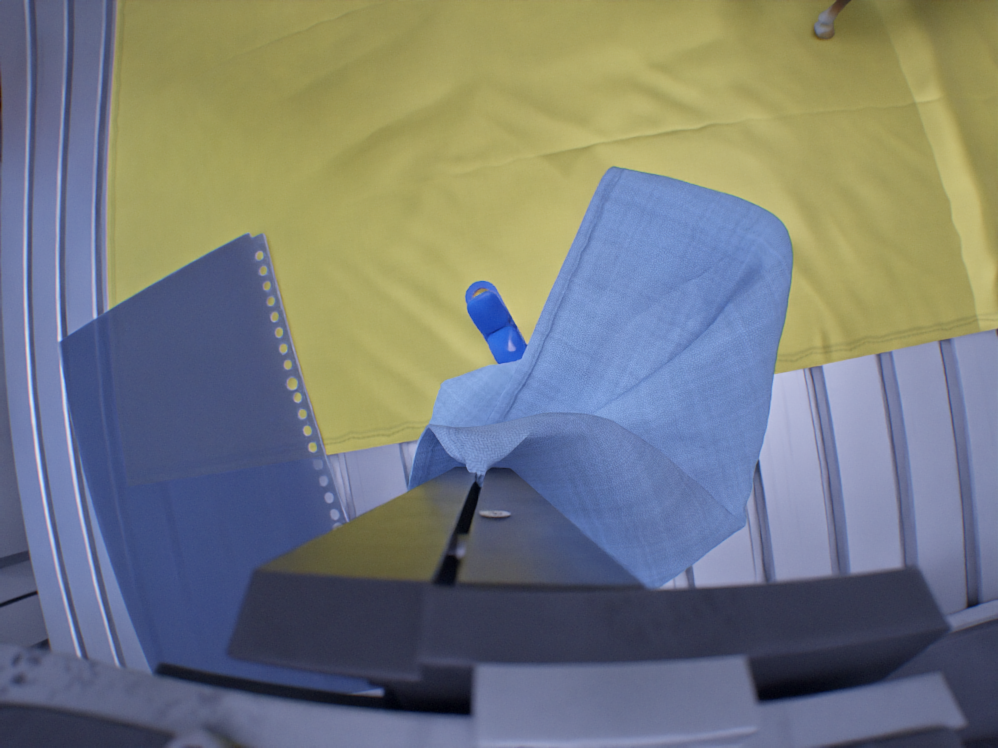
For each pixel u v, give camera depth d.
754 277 0.215
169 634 0.281
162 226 0.290
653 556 0.220
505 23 0.267
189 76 0.293
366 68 0.276
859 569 0.235
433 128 0.269
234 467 0.276
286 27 0.285
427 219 0.268
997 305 0.223
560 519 0.080
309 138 0.279
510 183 0.263
